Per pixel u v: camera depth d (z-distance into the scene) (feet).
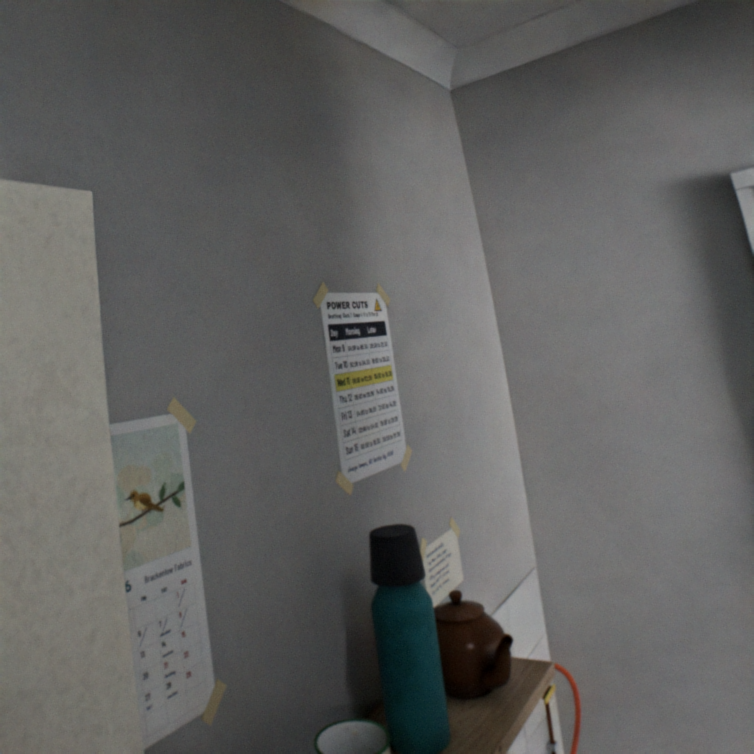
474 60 5.555
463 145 5.632
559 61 5.160
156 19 3.074
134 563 2.180
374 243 4.035
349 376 3.456
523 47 5.307
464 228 5.199
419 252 4.472
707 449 4.082
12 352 1.045
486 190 5.442
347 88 4.313
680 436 4.208
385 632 2.557
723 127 4.303
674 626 4.007
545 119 5.183
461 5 4.798
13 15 2.454
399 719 2.445
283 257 3.311
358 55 4.574
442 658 2.790
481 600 3.920
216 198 3.053
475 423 4.470
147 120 2.852
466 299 4.875
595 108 4.927
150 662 2.099
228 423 2.718
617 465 4.448
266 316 3.091
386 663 2.531
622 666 4.165
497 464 4.585
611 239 4.726
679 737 3.843
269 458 2.841
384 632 2.560
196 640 2.266
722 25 4.373
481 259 5.311
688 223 4.383
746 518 3.854
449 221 5.003
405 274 4.235
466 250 5.114
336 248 3.698
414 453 3.756
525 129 5.285
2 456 0.978
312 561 2.858
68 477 1.052
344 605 2.934
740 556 3.835
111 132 2.678
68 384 1.106
